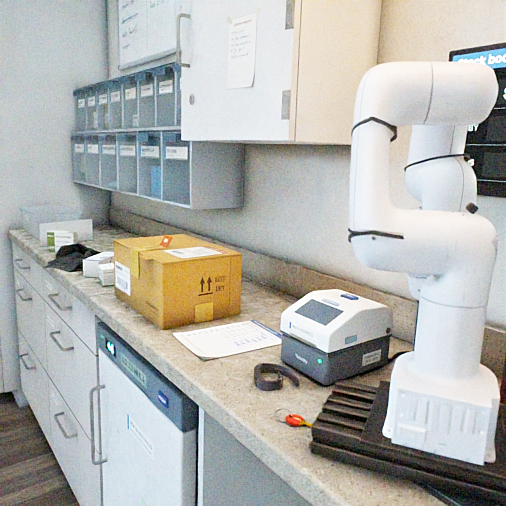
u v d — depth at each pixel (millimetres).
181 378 870
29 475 1922
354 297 900
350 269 1187
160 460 1009
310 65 956
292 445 661
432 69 602
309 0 926
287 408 756
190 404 915
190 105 1260
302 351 859
